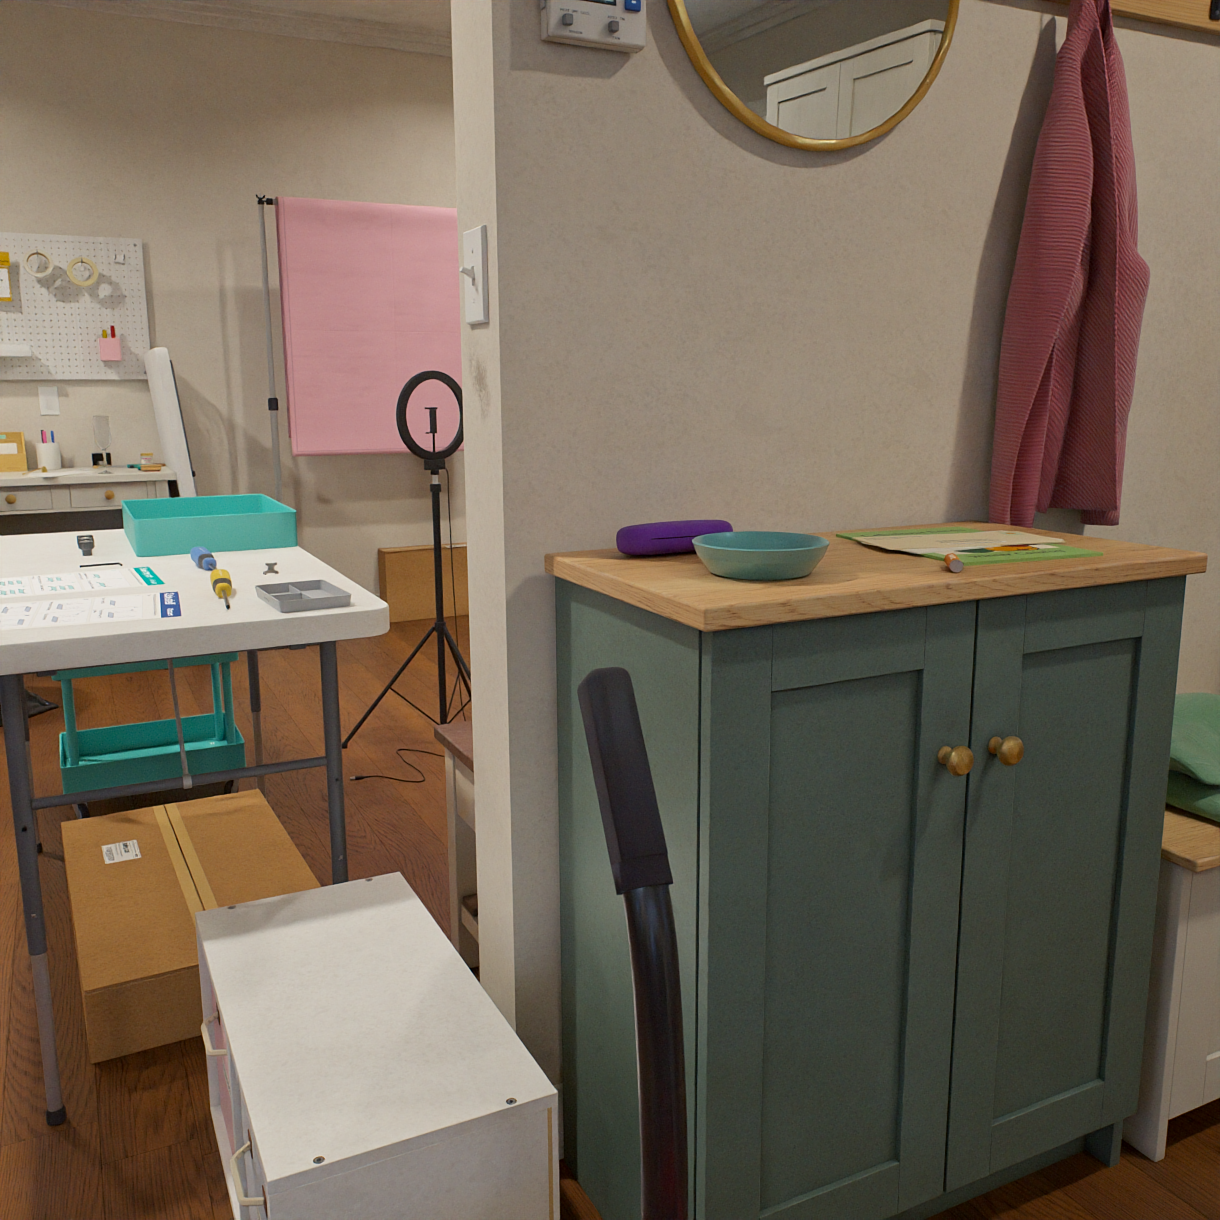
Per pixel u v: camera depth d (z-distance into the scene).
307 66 4.646
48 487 4.041
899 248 1.551
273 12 4.495
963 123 1.564
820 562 1.284
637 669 1.198
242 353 4.719
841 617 1.122
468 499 1.466
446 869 2.460
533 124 1.291
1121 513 1.839
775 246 1.462
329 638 1.619
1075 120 1.539
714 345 1.446
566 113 1.306
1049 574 1.222
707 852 1.099
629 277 1.376
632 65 1.333
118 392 4.532
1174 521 1.901
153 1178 1.503
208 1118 1.626
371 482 5.054
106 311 4.444
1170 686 1.368
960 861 1.255
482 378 1.375
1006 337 1.613
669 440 1.439
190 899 2.041
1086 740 1.328
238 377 4.727
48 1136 1.589
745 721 1.090
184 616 1.593
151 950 1.857
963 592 1.169
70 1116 1.632
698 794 1.105
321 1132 1.114
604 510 1.414
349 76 4.726
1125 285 1.555
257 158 4.619
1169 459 1.869
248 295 4.691
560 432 1.370
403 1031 1.288
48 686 3.997
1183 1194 1.462
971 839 1.257
